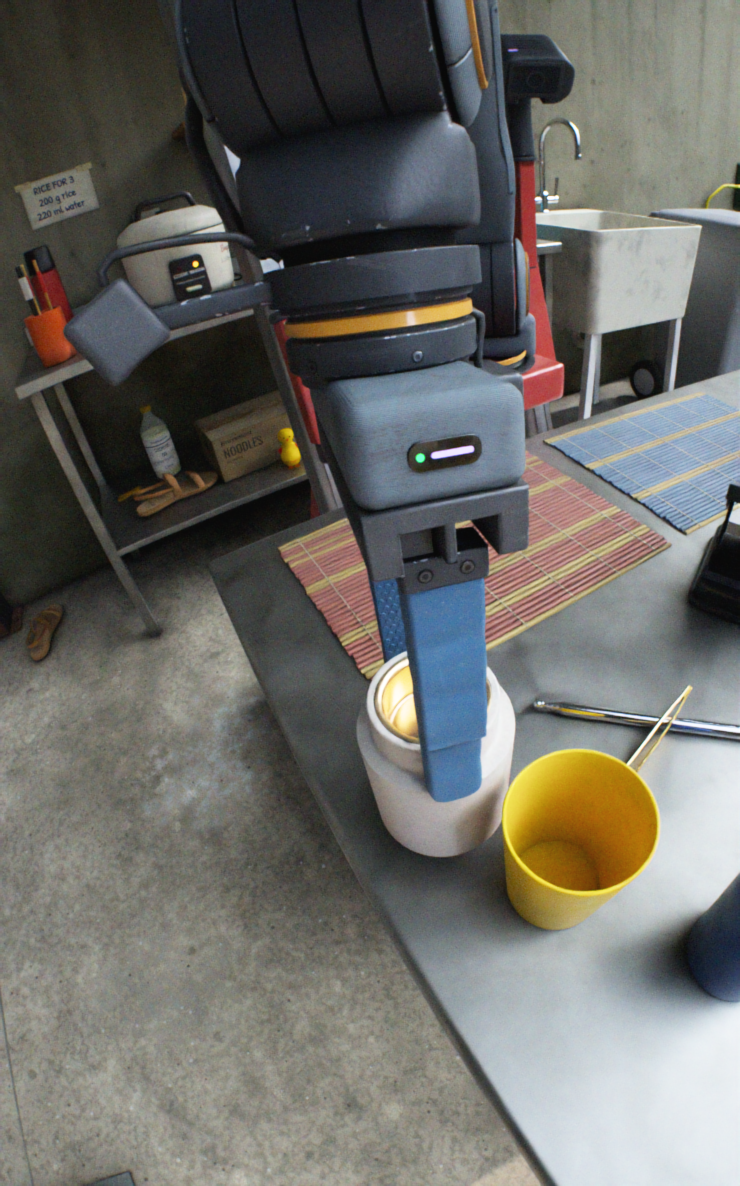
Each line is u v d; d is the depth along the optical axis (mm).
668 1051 220
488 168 450
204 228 1120
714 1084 202
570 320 1632
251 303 149
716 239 1620
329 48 98
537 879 214
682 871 291
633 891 289
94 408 1548
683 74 1637
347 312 144
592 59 1482
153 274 1104
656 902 281
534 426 886
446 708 196
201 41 98
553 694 402
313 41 97
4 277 1191
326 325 147
